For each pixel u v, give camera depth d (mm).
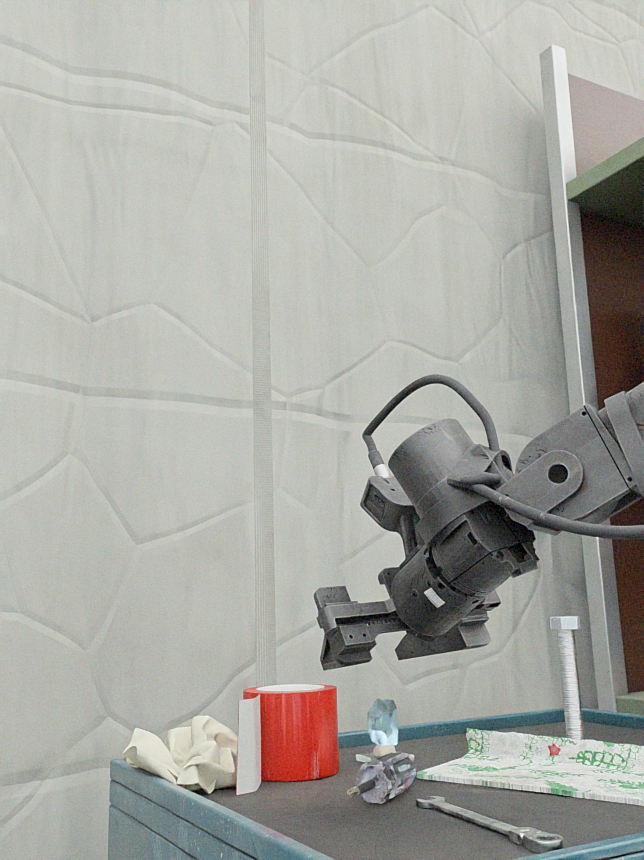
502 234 1392
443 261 1312
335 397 1188
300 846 509
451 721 1026
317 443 1145
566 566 1332
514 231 1415
